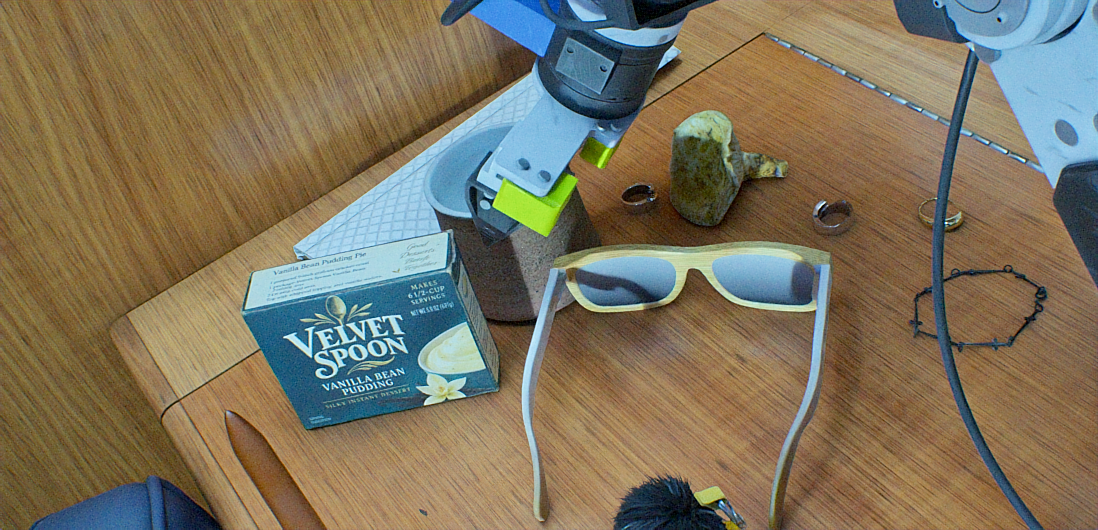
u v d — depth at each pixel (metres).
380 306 0.620
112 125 0.734
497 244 0.658
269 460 0.676
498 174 0.592
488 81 0.868
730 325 0.656
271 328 0.628
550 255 0.670
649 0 0.538
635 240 0.724
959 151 0.710
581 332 0.680
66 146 0.725
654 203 0.739
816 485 0.571
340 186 0.838
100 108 0.726
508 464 0.625
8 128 0.702
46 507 0.831
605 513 0.589
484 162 0.605
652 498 0.454
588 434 0.626
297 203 0.829
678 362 0.646
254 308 0.621
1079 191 0.340
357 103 0.819
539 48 0.592
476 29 0.843
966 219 0.669
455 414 0.659
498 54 0.862
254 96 0.776
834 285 0.658
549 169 0.564
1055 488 0.539
